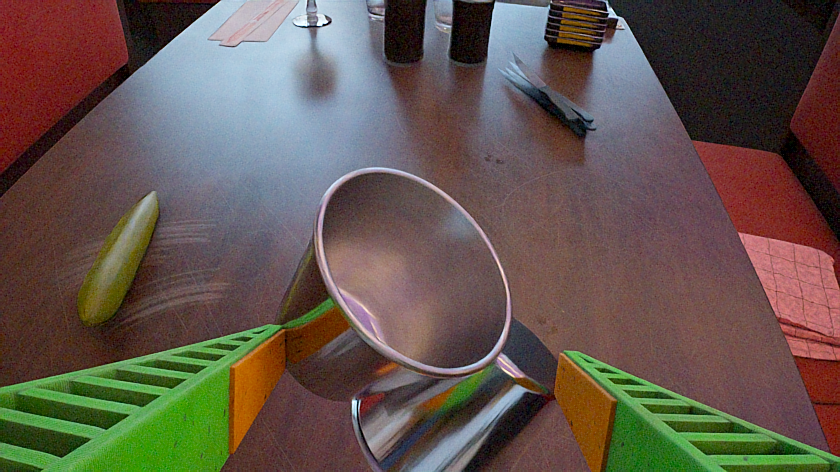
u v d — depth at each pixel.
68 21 0.984
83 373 0.078
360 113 0.665
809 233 0.981
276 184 0.549
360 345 0.110
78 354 0.380
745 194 1.067
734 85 1.712
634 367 0.399
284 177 0.558
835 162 0.965
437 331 0.149
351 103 0.683
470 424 0.136
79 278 0.438
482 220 0.521
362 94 0.703
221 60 0.771
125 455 0.059
